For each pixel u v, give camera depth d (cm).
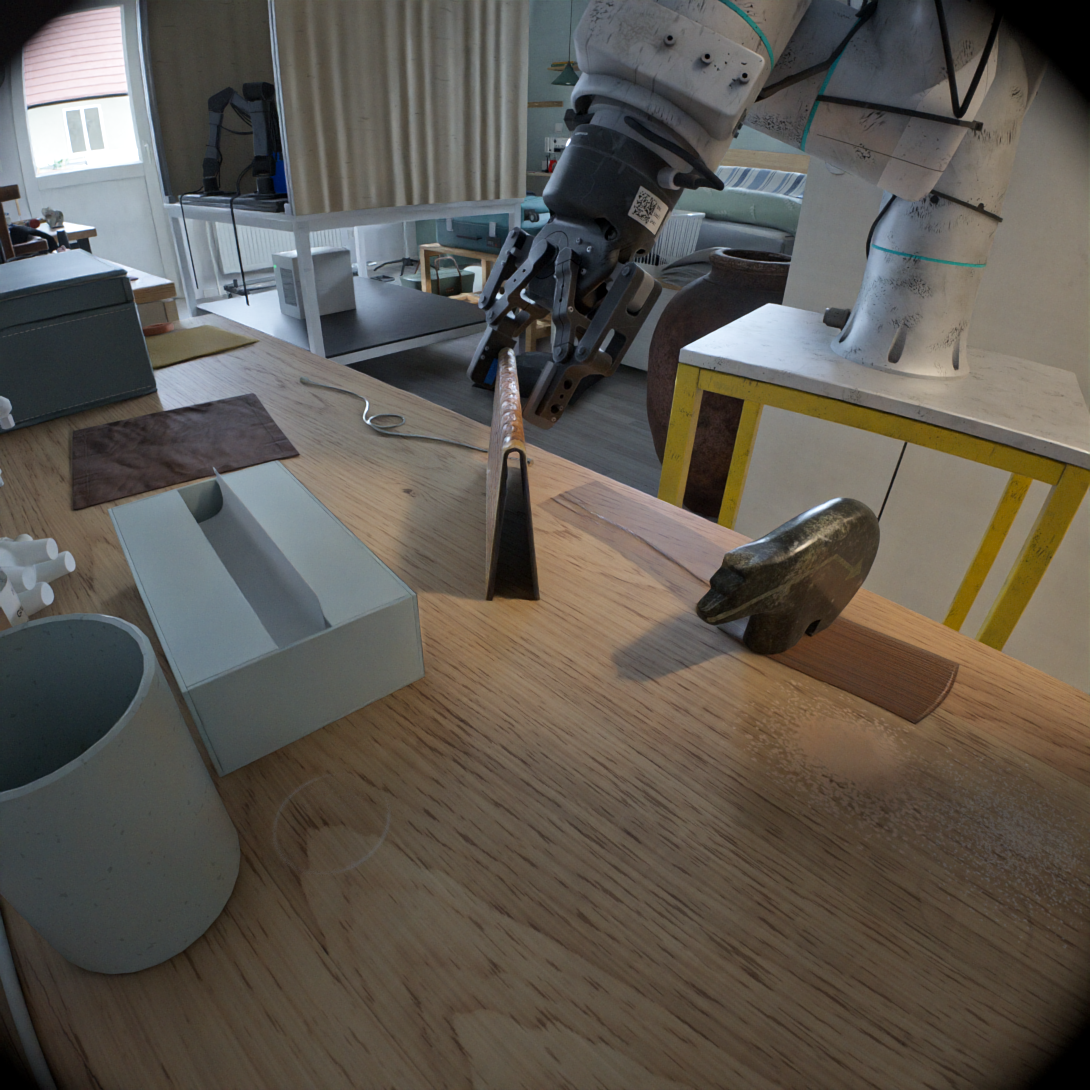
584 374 37.1
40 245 117.2
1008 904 20.5
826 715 28.3
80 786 14.0
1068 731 27.2
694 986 18.8
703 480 174.5
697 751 26.5
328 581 27.5
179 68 261.9
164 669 29.6
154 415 55.9
